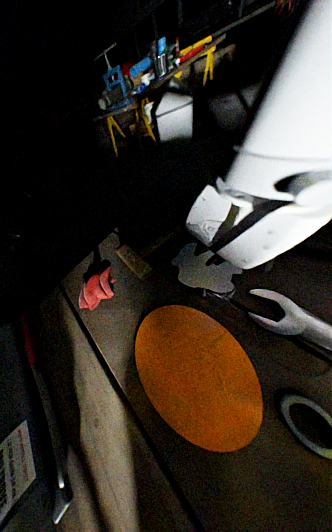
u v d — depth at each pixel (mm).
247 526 126
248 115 81
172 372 191
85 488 171
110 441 185
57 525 163
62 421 215
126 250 315
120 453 176
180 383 182
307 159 69
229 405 161
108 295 305
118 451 178
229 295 228
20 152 10222
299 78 56
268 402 158
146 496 153
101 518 155
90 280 313
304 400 144
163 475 157
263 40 3896
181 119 1447
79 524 158
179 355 197
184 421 168
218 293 247
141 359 218
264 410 156
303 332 172
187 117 1423
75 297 339
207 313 225
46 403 221
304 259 219
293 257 225
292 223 93
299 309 183
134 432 182
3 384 234
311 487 125
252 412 155
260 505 129
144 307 266
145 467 164
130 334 249
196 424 162
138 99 1610
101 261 374
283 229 98
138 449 173
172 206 393
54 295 366
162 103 1355
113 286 317
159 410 182
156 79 1873
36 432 200
